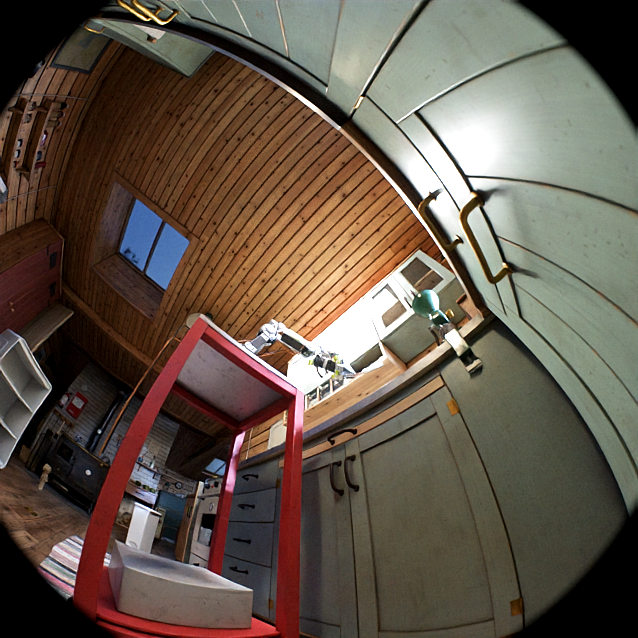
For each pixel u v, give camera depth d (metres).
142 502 1.910
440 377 0.535
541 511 0.142
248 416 0.786
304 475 0.686
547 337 0.216
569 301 0.128
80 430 1.833
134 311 1.958
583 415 0.151
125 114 0.885
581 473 0.118
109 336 2.013
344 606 0.226
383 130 0.235
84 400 2.124
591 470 0.102
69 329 2.109
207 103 1.006
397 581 0.231
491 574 0.119
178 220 1.501
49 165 0.710
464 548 0.207
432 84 0.093
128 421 2.641
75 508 0.790
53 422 1.482
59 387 2.702
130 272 2.064
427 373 0.580
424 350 1.303
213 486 1.137
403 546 0.298
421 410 0.522
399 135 0.215
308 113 1.119
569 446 0.171
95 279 1.716
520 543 0.129
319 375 1.486
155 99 0.886
